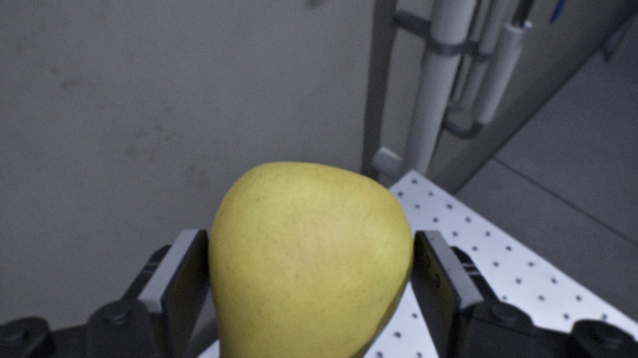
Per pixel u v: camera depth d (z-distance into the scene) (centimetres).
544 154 149.3
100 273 39.0
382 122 64.8
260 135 44.4
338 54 45.9
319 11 39.6
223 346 11.4
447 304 9.5
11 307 33.6
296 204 10.2
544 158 148.1
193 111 35.6
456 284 9.5
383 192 11.5
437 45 45.1
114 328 7.9
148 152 34.7
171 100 33.2
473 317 8.2
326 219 10.0
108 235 36.9
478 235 42.0
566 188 139.3
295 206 10.2
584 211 133.3
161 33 29.2
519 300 37.5
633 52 184.6
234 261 10.4
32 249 31.9
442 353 9.8
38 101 25.8
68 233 33.5
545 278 38.7
